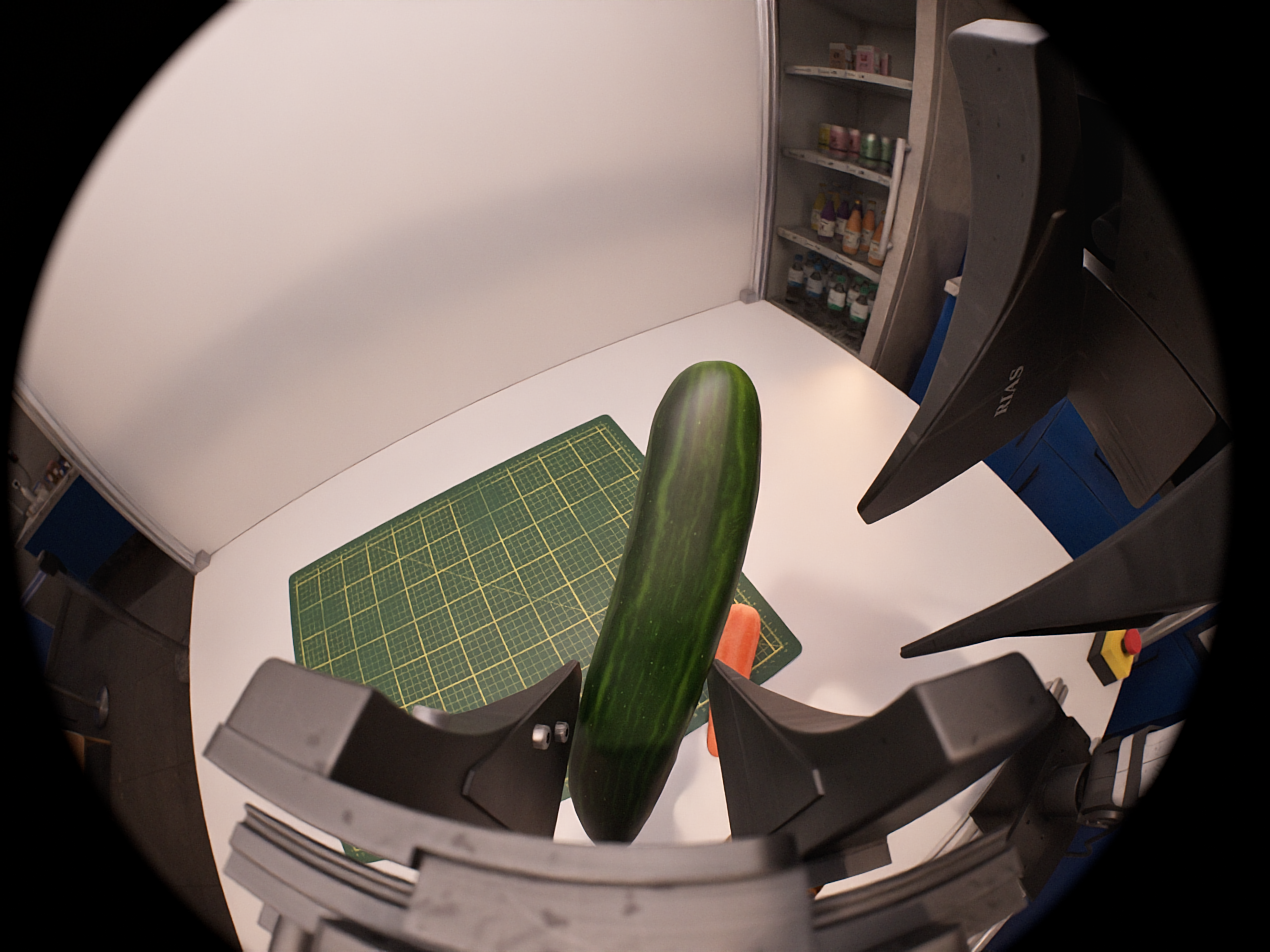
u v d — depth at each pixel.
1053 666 0.294
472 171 0.436
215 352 0.371
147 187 0.161
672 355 0.743
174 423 0.372
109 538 1.279
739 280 0.829
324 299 0.441
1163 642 0.325
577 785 0.118
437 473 0.609
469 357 0.645
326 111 0.266
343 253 0.416
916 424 0.076
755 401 0.119
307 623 0.448
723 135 0.554
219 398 0.412
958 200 0.786
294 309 0.421
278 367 0.455
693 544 0.112
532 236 0.555
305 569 0.506
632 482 0.562
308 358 0.479
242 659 0.406
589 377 0.720
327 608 0.464
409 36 0.245
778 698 0.083
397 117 0.326
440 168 0.410
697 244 0.712
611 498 0.548
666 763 0.116
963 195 0.780
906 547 0.455
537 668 0.412
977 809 0.205
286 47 0.166
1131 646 0.203
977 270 0.050
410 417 0.655
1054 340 0.050
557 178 0.503
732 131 0.553
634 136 0.500
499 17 0.275
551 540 0.515
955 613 0.385
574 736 0.125
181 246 0.248
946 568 0.425
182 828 0.537
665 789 0.322
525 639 0.434
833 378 0.675
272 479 0.553
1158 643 0.342
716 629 0.115
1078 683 0.262
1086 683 0.255
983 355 0.055
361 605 0.467
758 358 0.722
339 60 0.223
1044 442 0.696
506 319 0.634
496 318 0.623
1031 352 0.054
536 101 0.398
